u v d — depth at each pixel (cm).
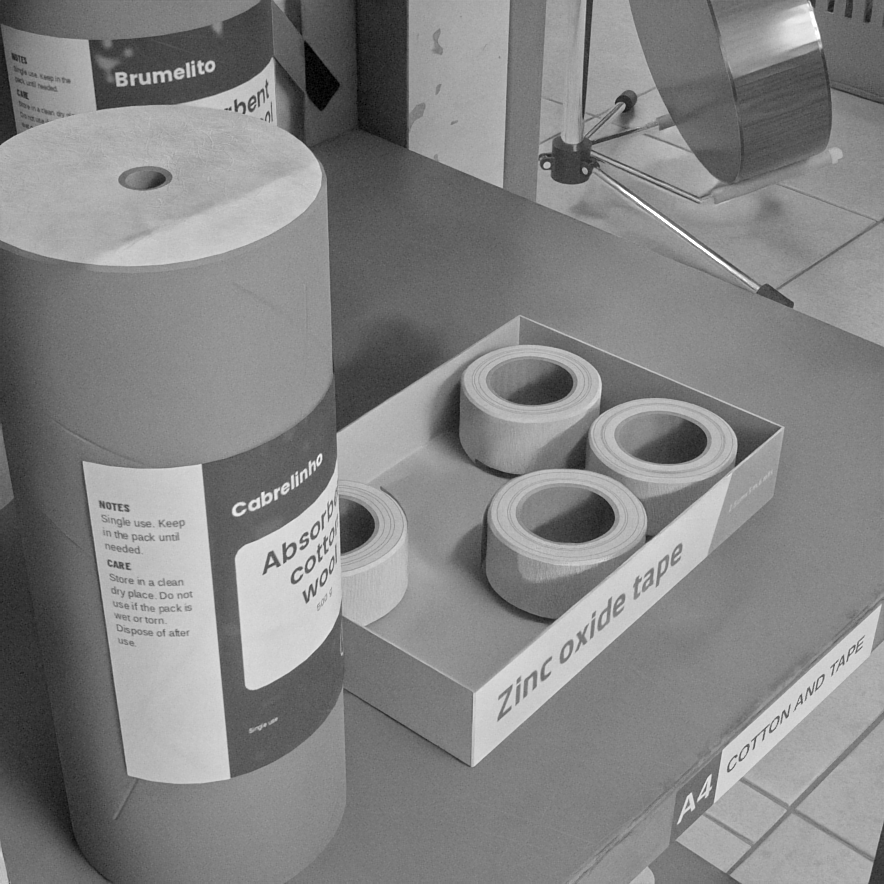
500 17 93.1
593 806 47.5
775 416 63.9
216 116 38.8
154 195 35.5
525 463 59.6
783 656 52.8
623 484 56.2
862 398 65.0
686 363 67.0
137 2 55.2
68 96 57.0
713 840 110.6
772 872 108.4
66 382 34.9
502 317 69.8
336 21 81.4
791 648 53.1
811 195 188.8
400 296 71.2
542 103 208.9
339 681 43.9
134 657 39.1
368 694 50.6
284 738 42.0
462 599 54.8
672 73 181.9
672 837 49.9
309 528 39.2
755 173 169.6
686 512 53.9
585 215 184.1
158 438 35.3
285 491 37.8
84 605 38.8
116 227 34.3
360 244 75.0
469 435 60.2
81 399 35.0
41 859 45.8
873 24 204.7
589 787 48.1
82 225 34.3
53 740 49.5
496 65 94.6
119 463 35.7
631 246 75.0
